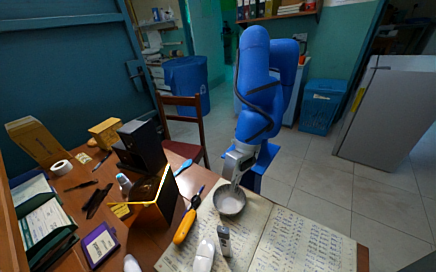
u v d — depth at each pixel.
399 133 1.213
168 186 0.504
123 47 1.088
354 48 1.598
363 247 0.398
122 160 0.739
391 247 0.982
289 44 0.452
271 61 0.478
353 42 1.580
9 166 0.844
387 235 1.033
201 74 2.273
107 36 1.003
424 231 1.027
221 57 3.653
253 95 0.399
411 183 1.296
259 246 0.417
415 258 0.928
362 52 1.577
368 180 1.363
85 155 0.856
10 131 0.640
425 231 1.026
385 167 1.384
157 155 0.672
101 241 0.472
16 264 0.219
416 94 1.059
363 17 1.458
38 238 0.501
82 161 0.816
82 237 0.503
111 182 0.679
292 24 1.786
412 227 1.052
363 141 1.392
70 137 1.009
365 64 2.638
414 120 1.126
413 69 1.039
